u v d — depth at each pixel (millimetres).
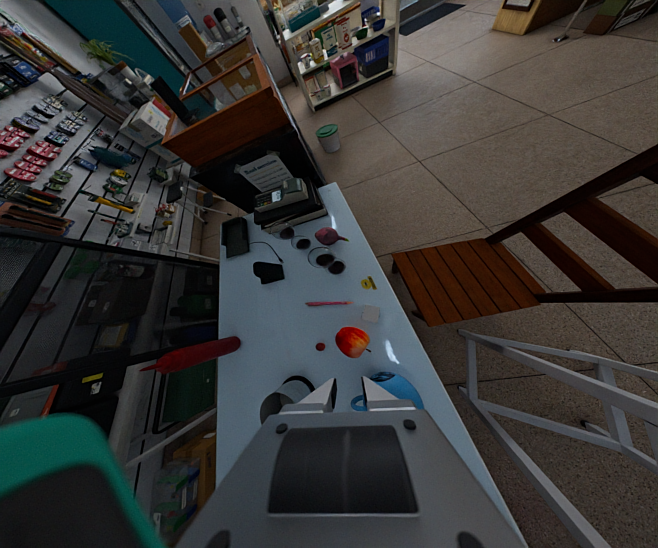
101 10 1621
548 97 1359
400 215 1325
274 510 52
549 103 1335
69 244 468
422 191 1354
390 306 416
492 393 799
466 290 630
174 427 1119
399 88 2016
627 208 928
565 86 1354
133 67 1983
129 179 1546
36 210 956
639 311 767
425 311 642
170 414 1038
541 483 389
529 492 663
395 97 1968
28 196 942
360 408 306
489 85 1604
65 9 1582
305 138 2186
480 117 1481
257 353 468
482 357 859
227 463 384
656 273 327
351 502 52
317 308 469
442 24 2324
